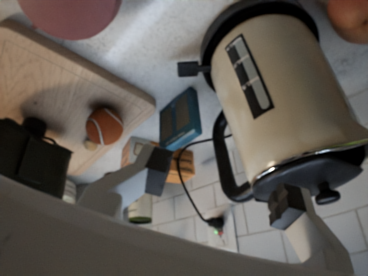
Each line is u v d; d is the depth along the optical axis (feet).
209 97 1.302
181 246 0.188
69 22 0.661
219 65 0.855
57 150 1.213
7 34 0.750
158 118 1.449
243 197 0.881
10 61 0.867
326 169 0.534
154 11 0.828
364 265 0.958
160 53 1.012
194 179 2.053
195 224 1.853
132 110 1.255
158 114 1.413
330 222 1.173
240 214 1.606
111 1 0.618
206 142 1.757
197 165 2.091
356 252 1.013
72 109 1.204
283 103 0.596
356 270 0.976
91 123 1.097
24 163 0.980
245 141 0.692
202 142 1.717
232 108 0.768
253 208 1.553
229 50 0.795
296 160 0.538
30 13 0.607
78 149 1.592
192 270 0.171
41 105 1.148
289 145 0.555
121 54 0.998
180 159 1.748
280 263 0.195
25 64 0.897
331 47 0.995
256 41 0.717
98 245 0.171
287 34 0.689
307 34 0.713
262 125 0.627
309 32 0.736
